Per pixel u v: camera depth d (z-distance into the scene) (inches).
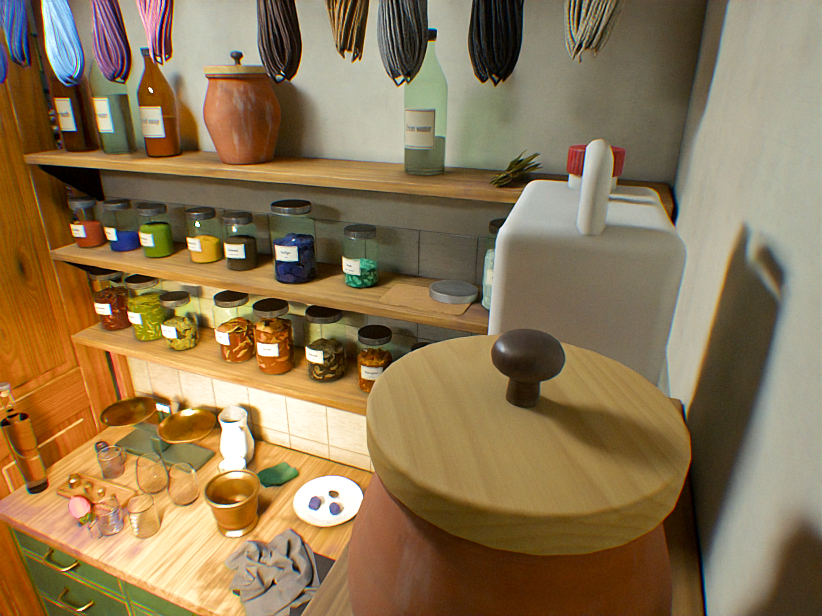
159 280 69.76
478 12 30.53
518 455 7.61
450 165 49.44
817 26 12.36
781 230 12.89
